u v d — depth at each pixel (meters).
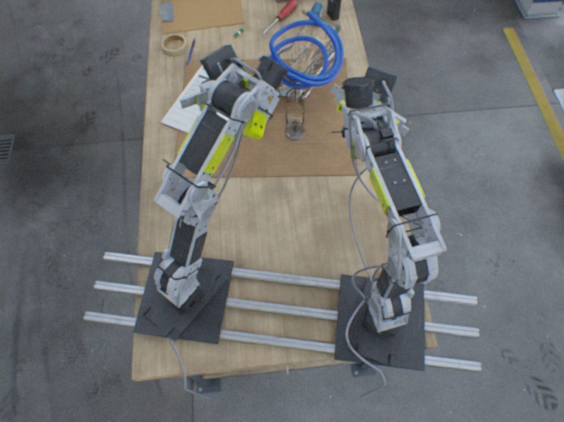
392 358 1.108
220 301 1.187
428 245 0.760
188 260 1.011
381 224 1.316
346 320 1.162
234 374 1.638
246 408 1.820
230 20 1.710
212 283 1.200
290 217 1.328
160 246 1.289
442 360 1.120
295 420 1.798
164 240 1.298
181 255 1.019
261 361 1.142
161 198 0.862
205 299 1.180
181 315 1.161
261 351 1.154
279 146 1.440
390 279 0.892
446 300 1.191
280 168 1.402
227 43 1.658
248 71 1.588
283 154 1.425
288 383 1.862
